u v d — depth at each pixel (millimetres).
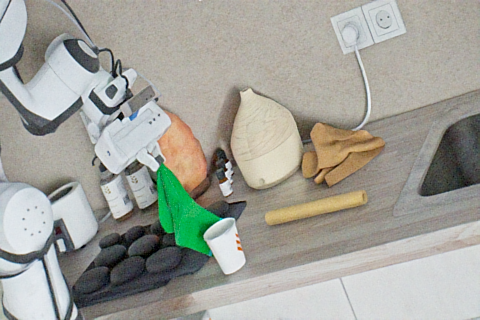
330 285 2223
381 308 2192
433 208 2129
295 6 2672
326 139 2524
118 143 2301
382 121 2649
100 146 2294
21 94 2221
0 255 1880
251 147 2593
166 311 2359
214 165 2912
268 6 2701
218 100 2843
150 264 2443
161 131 2398
